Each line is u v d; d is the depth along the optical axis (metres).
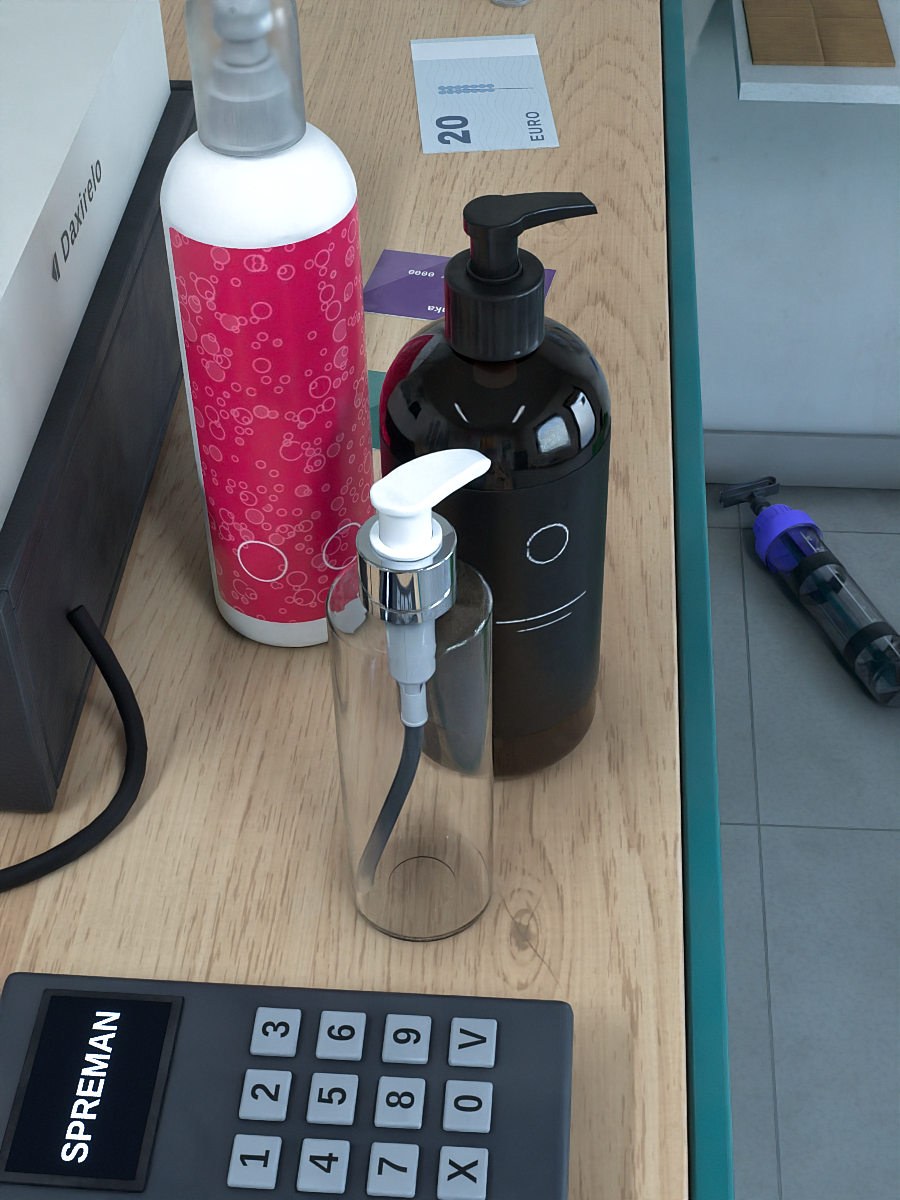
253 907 0.612
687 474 0.783
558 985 0.587
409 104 1.015
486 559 0.574
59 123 0.677
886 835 1.816
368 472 0.670
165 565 0.738
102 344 0.681
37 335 0.633
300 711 0.677
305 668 0.694
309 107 1.015
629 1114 0.552
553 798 0.644
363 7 1.106
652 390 0.817
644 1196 0.532
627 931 0.602
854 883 1.773
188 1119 0.514
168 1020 0.537
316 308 0.602
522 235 0.913
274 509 0.651
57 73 0.706
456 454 0.512
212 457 0.647
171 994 0.545
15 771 0.623
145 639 0.707
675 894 0.612
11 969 0.595
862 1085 1.609
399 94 1.024
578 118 1.000
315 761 0.659
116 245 0.726
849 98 1.621
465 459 0.510
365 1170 0.502
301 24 1.091
